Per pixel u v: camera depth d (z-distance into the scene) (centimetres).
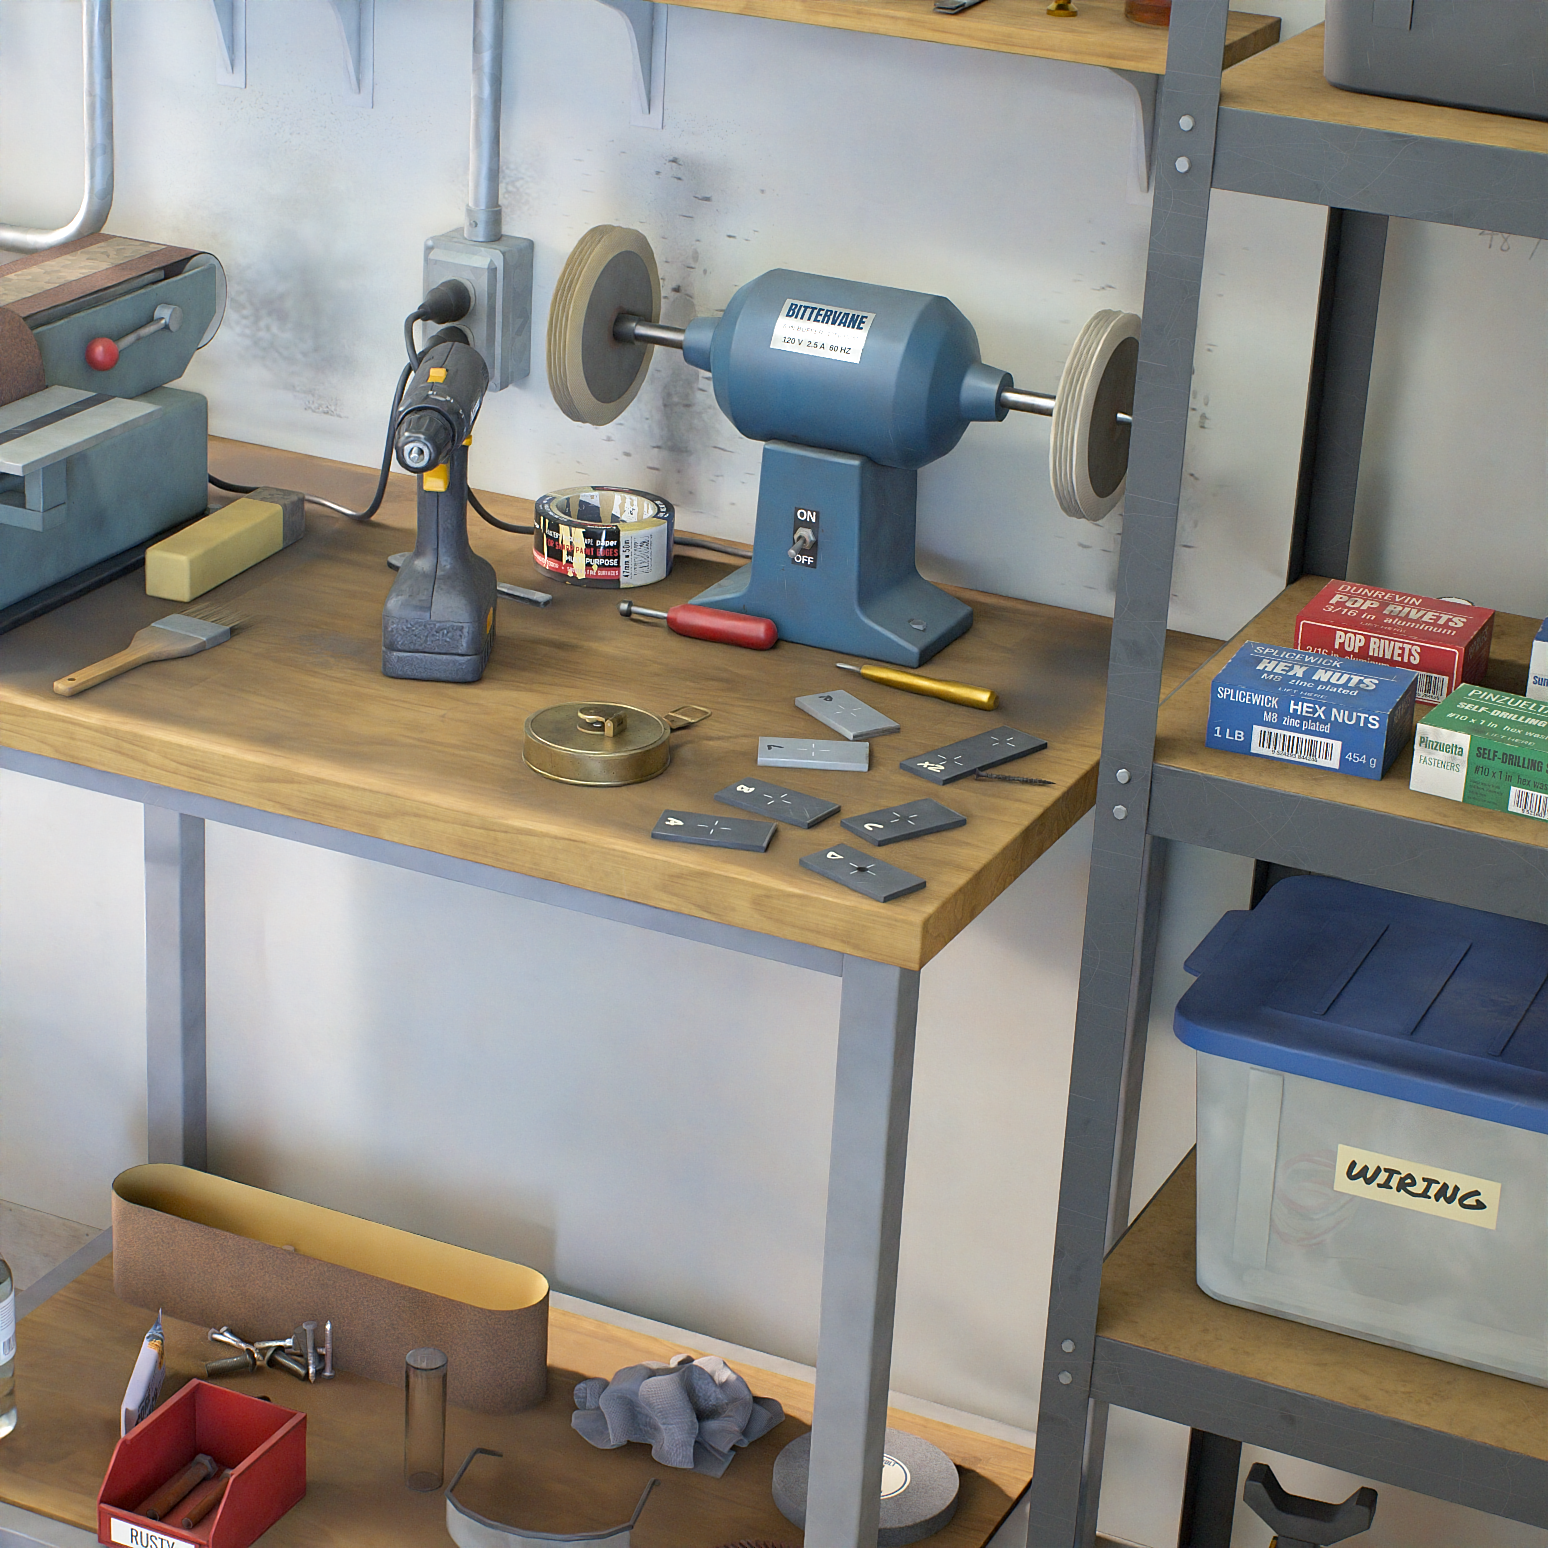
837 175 279.7
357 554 285.5
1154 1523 307.8
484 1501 292.2
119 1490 285.0
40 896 337.8
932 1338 311.3
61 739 252.9
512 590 277.7
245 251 305.0
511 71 288.8
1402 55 219.5
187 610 270.2
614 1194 320.7
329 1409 303.3
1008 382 264.6
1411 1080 238.5
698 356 271.8
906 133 276.2
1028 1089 299.1
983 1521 293.3
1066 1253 247.7
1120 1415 305.7
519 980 317.5
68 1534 285.7
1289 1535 263.5
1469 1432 240.2
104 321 278.3
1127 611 230.1
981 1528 292.4
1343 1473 298.3
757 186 282.9
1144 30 253.4
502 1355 301.7
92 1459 294.7
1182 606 279.2
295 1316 309.2
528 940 315.7
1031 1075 298.6
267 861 325.1
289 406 308.2
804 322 264.0
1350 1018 246.3
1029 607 282.8
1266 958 255.1
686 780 247.0
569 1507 292.0
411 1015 323.9
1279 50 233.6
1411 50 219.1
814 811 241.9
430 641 260.0
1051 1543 256.0
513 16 287.1
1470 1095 237.1
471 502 287.6
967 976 298.1
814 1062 307.2
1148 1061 293.5
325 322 303.9
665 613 273.0
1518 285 259.9
